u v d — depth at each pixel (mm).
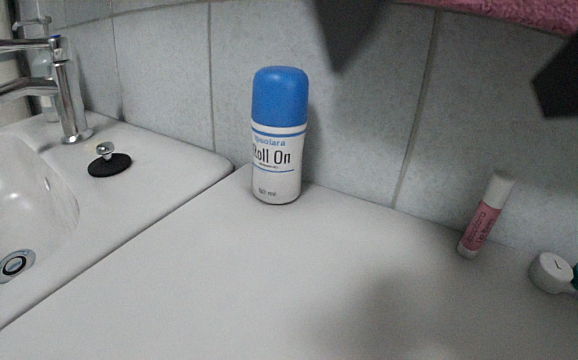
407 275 155
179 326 117
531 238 167
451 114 168
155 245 164
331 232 189
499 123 153
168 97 305
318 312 131
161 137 322
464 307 131
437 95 168
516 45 128
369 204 222
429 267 160
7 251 272
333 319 128
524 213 164
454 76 157
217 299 134
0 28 459
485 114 156
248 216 200
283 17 197
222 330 118
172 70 283
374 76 184
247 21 213
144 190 218
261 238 180
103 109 408
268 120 179
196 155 283
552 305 123
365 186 226
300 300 138
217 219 194
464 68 151
